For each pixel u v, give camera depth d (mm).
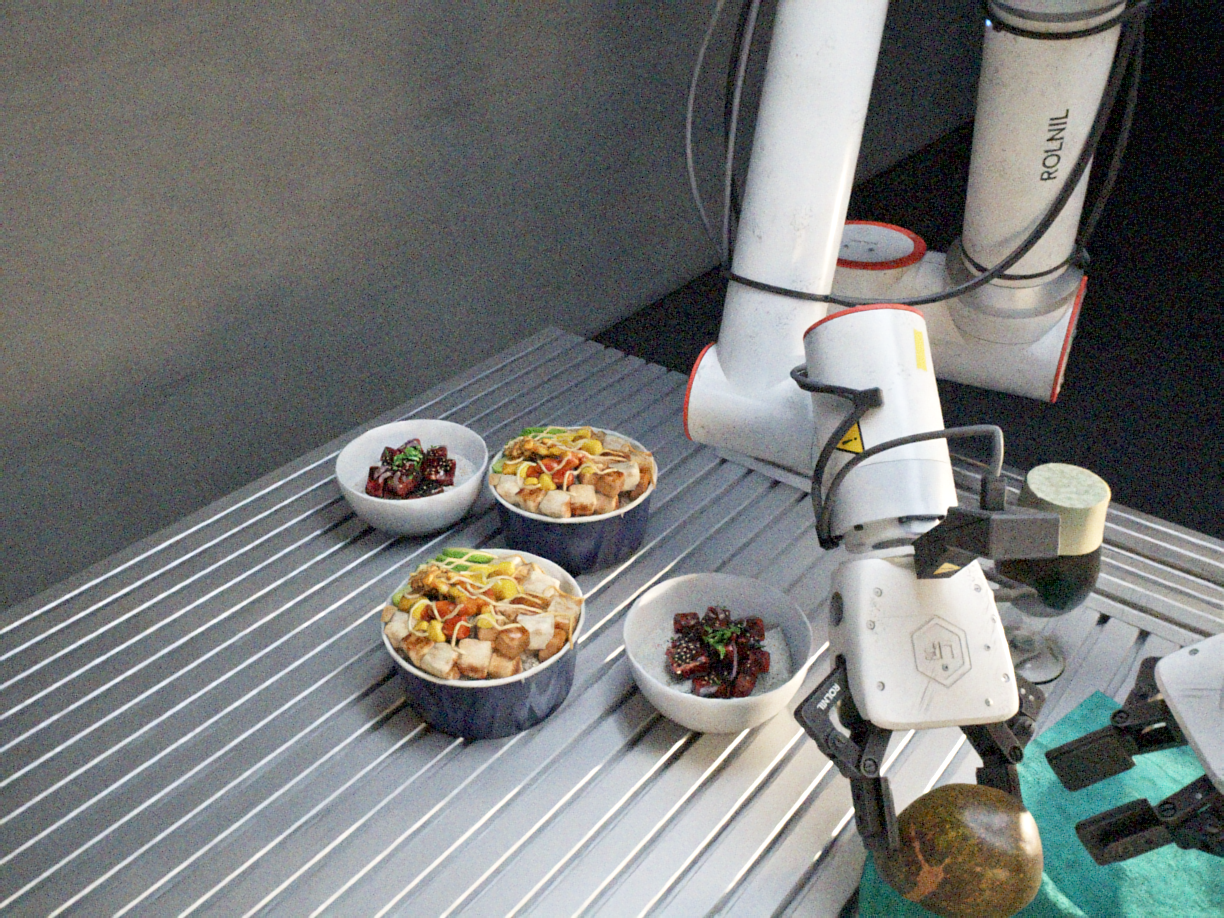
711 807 790
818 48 728
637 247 3034
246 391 2126
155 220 1852
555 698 860
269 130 1971
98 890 744
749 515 1093
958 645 628
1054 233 860
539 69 2480
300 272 2133
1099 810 770
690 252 3266
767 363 783
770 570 1019
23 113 1625
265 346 2126
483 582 857
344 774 818
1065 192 817
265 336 2118
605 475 981
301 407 2252
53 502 1877
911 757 827
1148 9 6470
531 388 1323
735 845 762
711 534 1072
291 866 751
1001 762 634
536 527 987
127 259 1836
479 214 2482
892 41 3878
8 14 1564
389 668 913
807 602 980
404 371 2459
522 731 852
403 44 2147
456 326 2547
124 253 1828
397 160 2235
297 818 785
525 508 990
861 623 619
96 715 871
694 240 3262
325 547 1055
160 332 1932
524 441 1026
